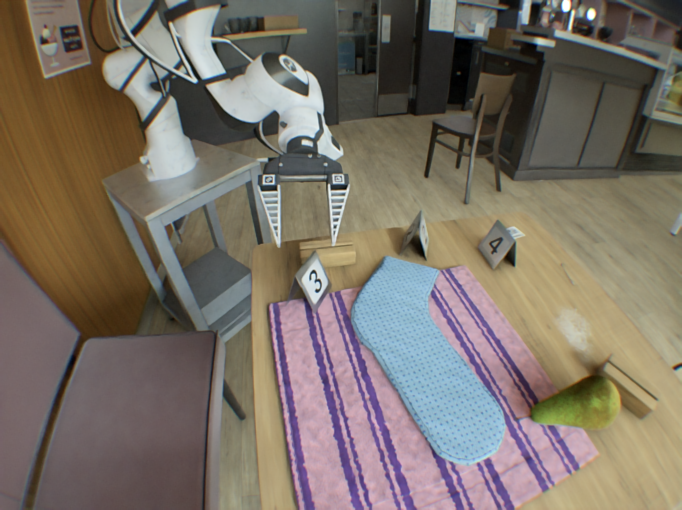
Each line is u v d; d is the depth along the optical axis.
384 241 0.583
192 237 1.817
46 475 0.411
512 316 0.438
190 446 0.520
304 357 0.388
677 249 1.706
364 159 2.681
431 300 0.463
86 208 0.920
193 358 0.683
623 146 2.405
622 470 0.243
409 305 0.446
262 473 0.277
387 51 3.255
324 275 0.474
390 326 0.417
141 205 0.749
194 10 0.422
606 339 0.390
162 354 0.685
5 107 0.532
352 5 5.937
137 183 0.854
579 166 2.482
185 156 0.884
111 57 0.639
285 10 2.533
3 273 0.474
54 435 0.483
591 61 1.835
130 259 1.210
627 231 1.878
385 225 1.906
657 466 0.234
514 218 0.647
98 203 0.997
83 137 0.900
